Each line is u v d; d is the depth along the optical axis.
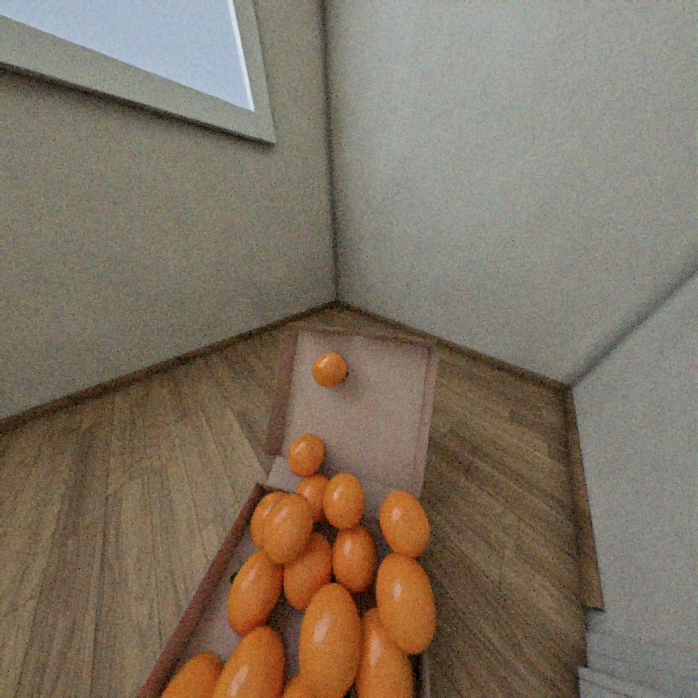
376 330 1.060
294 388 0.464
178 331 0.757
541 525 0.376
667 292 0.451
